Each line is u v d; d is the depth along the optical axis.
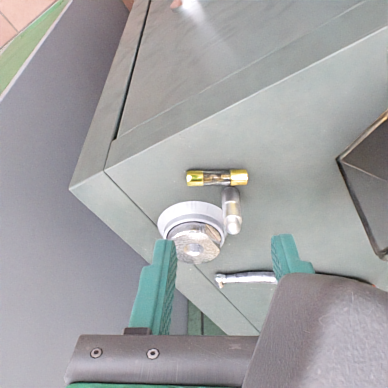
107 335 0.140
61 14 0.670
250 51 0.240
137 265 0.574
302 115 0.211
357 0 0.204
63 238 0.457
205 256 0.276
